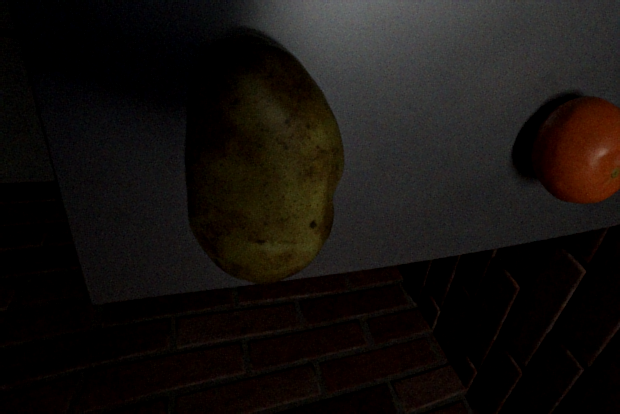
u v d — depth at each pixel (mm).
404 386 686
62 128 124
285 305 755
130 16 119
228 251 136
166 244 166
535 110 241
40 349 534
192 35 132
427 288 839
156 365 567
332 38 160
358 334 754
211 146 123
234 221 131
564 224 326
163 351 591
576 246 507
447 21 183
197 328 645
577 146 215
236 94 116
